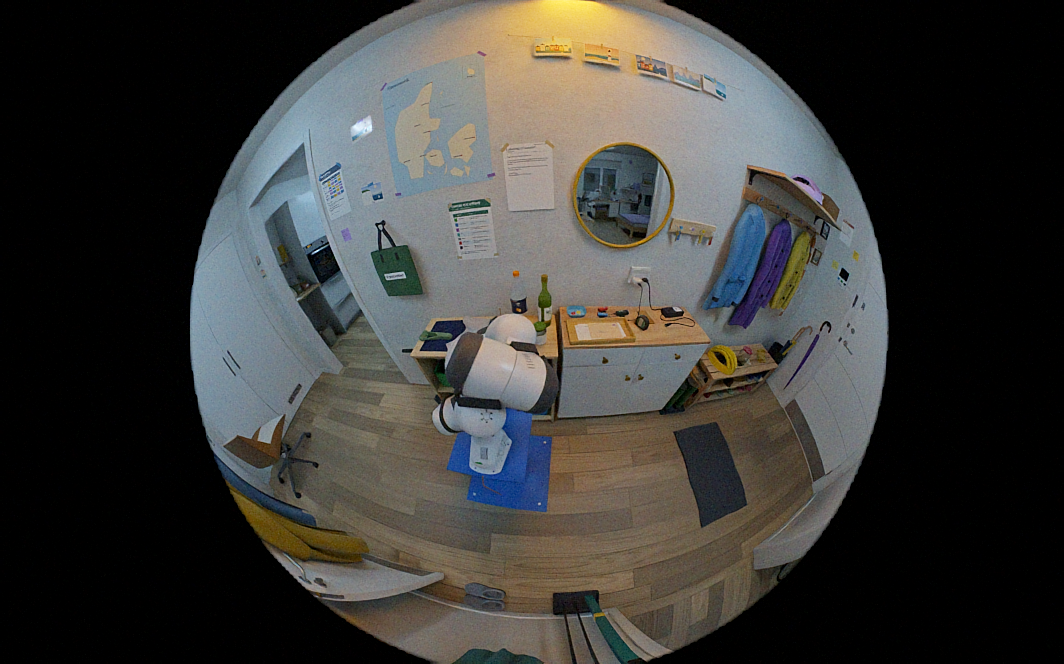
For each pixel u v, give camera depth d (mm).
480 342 330
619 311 1084
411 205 816
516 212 869
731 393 1415
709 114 456
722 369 1195
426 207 831
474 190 796
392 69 329
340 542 377
